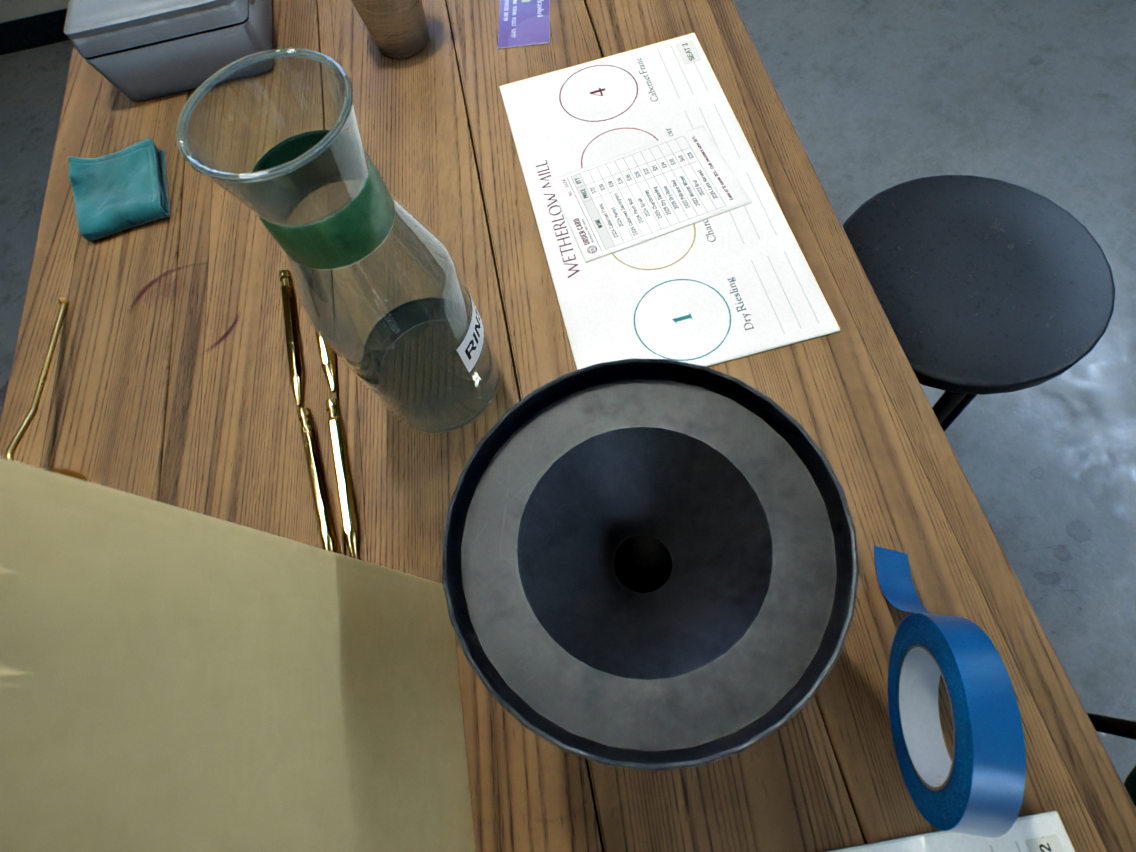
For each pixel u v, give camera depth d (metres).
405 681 0.332
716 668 0.243
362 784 0.274
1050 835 0.332
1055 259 0.758
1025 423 1.430
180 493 0.473
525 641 0.255
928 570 0.392
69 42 2.430
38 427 0.511
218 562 0.228
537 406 0.293
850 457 0.426
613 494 0.302
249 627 0.232
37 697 0.156
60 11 2.348
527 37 0.634
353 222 0.292
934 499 0.408
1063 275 0.748
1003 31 1.914
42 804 0.151
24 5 2.312
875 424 0.433
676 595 0.290
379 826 0.278
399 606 0.347
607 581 0.300
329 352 0.500
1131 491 1.347
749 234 0.506
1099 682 1.215
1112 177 1.665
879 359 0.452
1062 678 0.361
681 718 0.237
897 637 0.355
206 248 0.570
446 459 0.459
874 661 0.375
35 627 0.159
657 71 0.592
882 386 0.444
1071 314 0.727
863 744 0.359
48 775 0.154
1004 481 1.384
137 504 0.204
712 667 0.244
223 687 0.213
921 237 0.793
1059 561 1.308
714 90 0.574
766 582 0.255
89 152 0.639
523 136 0.578
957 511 0.404
